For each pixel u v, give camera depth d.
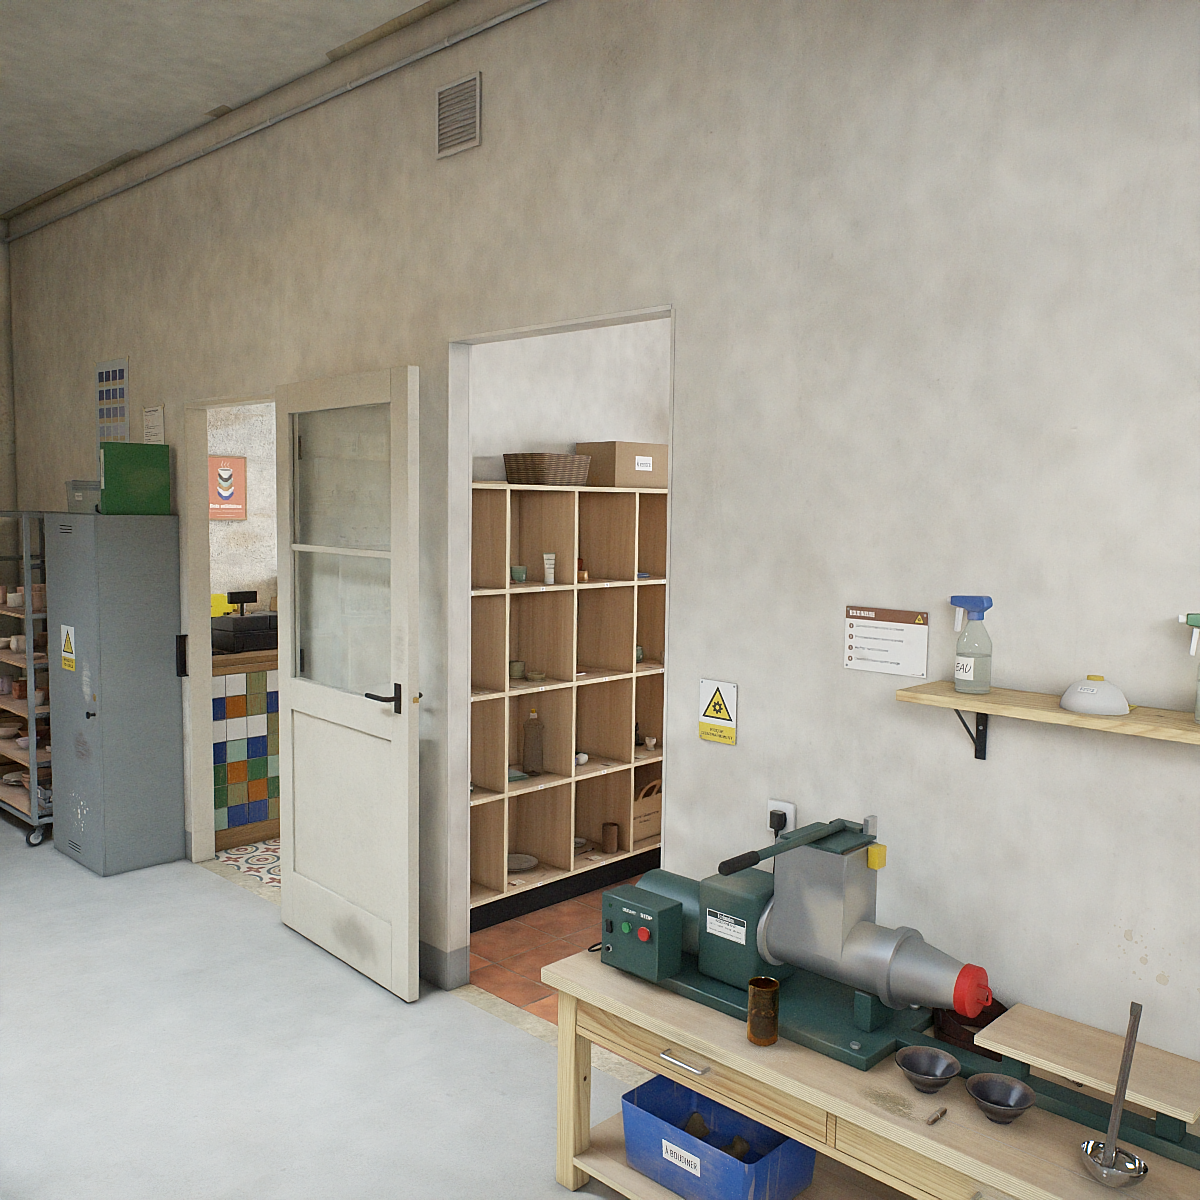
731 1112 2.760
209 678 5.062
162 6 3.535
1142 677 2.154
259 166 4.353
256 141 4.359
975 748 2.394
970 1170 1.922
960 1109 2.074
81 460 5.741
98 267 5.468
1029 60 2.242
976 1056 2.215
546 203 3.240
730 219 2.782
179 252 4.862
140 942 4.162
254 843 5.375
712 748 2.913
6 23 3.682
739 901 2.485
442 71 3.538
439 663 3.714
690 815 2.979
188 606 4.976
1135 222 2.118
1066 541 2.241
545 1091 3.149
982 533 2.364
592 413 5.010
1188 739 1.915
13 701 5.557
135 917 4.408
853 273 2.548
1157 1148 1.936
